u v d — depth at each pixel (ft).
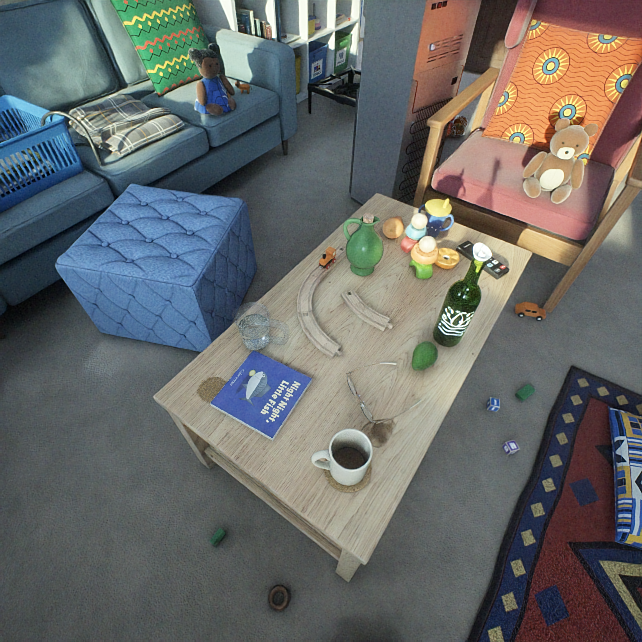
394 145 5.718
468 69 11.494
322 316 3.466
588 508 3.803
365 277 3.791
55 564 3.467
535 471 4.013
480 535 3.660
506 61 5.565
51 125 4.416
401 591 3.374
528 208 4.717
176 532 3.642
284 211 6.895
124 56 6.330
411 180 6.307
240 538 3.617
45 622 3.207
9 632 3.164
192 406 2.891
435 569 3.481
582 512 3.779
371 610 3.287
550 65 4.910
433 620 3.250
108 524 3.677
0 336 4.990
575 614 3.273
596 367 4.879
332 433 2.772
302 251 6.214
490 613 3.258
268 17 8.098
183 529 3.658
